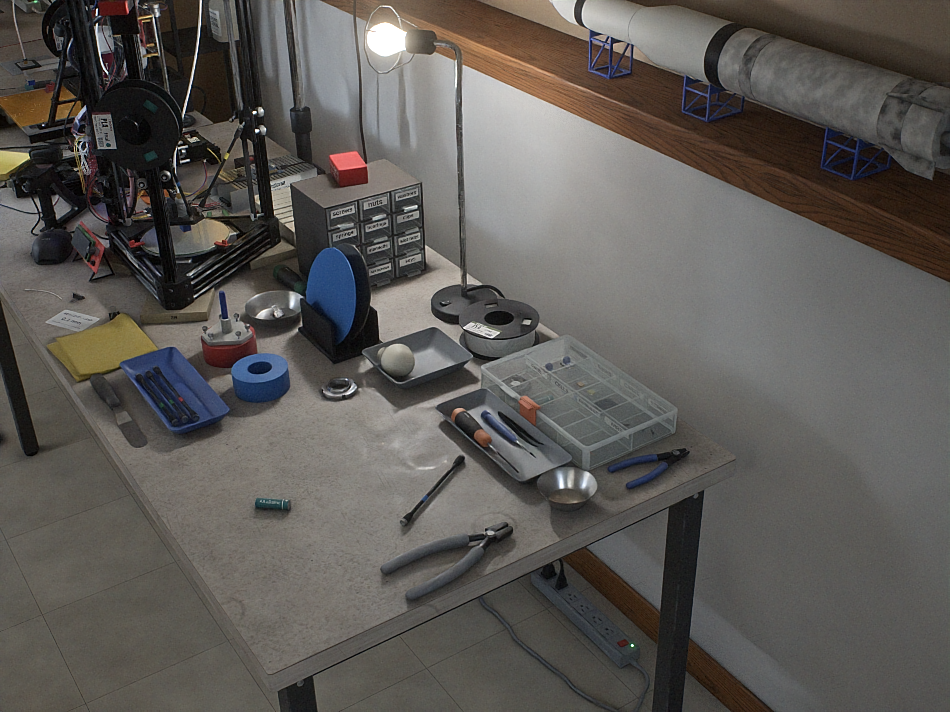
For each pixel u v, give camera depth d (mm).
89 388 1933
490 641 2455
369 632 1449
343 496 1673
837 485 1850
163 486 1701
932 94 1538
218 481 1709
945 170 1683
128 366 1967
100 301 2194
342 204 2108
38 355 3500
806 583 1986
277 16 3119
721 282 1937
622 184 2082
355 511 1643
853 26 1742
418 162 2700
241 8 2109
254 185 2532
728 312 1945
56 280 2272
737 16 1932
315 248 2182
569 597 2515
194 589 2609
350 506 1653
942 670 1778
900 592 1804
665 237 2025
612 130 2045
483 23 2407
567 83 2078
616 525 1639
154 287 2150
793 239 1769
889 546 1794
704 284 1975
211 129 2981
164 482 1709
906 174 1683
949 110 1515
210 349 1969
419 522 1620
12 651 2456
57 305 2184
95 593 2604
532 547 1570
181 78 3103
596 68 2125
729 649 2237
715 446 1760
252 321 2117
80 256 2361
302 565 1548
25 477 2978
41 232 2464
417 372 1953
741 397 1983
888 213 1570
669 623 1905
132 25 1854
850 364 1748
